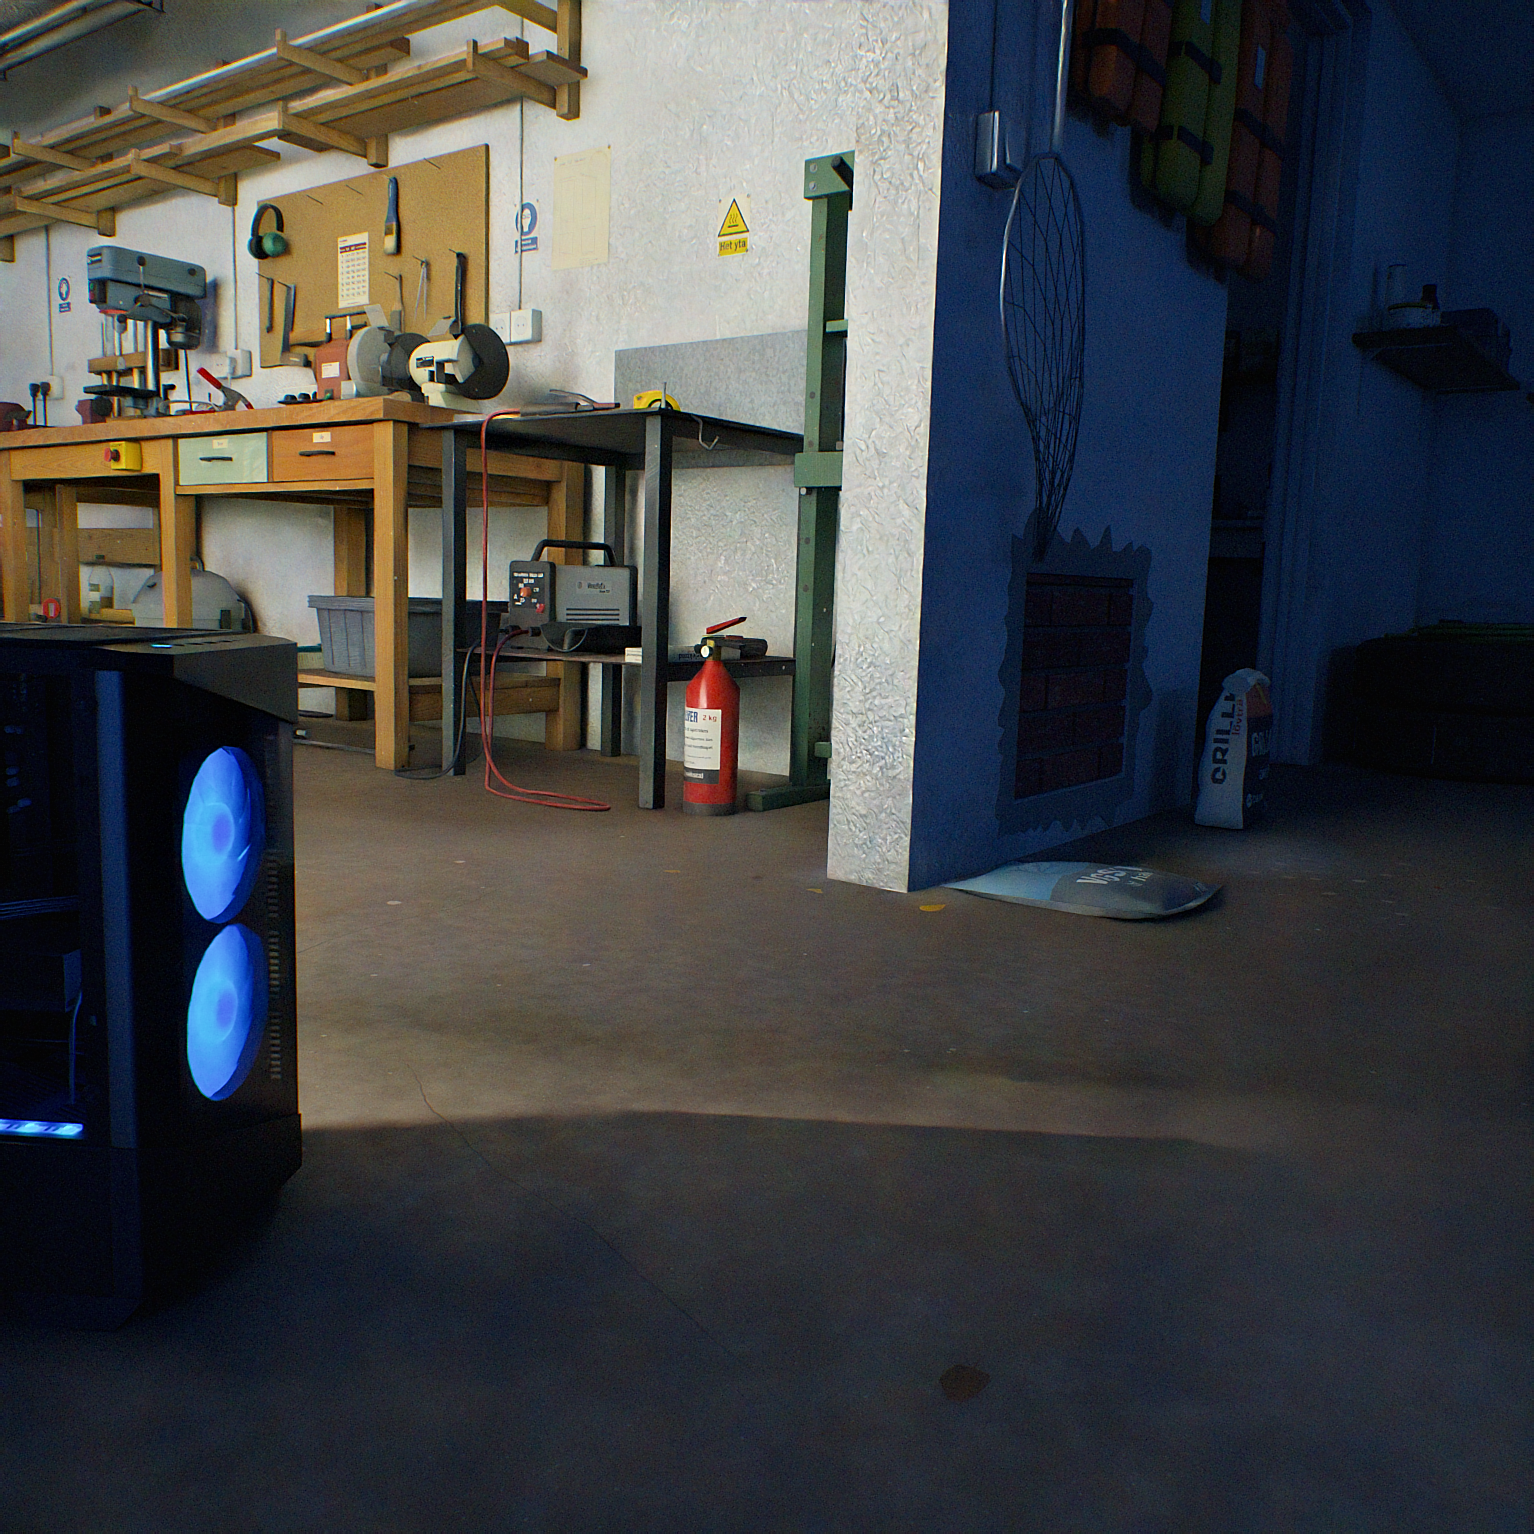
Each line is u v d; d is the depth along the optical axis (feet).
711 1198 3.314
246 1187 2.952
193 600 14.148
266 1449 2.314
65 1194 2.620
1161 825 8.984
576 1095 3.949
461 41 12.318
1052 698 7.900
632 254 11.304
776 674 9.964
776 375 10.411
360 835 7.761
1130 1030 4.705
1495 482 15.076
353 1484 2.233
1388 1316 2.865
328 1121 3.705
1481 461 15.141
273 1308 2.757
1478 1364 2.694
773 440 9.638
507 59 10.860
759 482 10.711
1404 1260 3.113
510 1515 2.171
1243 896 6.901
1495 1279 3.038
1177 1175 3.533
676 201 10.972
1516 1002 5.190
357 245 13.365
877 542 6.662
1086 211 7.565
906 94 6.352
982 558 7.003
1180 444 9.101
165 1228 2.653
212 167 14.042
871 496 6.660
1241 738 8.826
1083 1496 2.261
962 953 5.639
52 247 17.113
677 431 8.799
